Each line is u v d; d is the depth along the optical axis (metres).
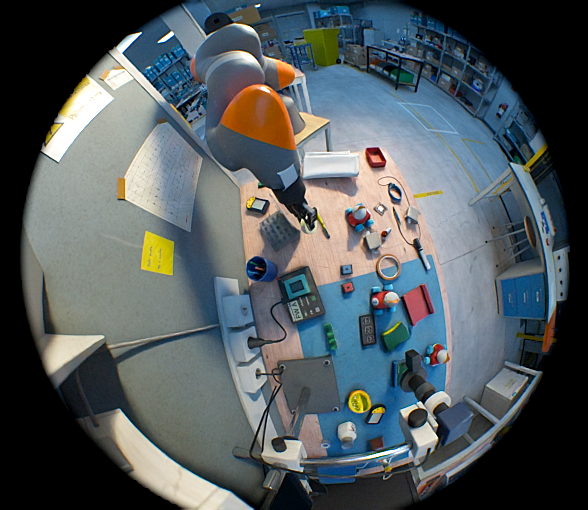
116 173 0.139
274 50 1.135
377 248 0.506
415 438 0.097
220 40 0.112
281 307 0.546
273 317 0.538
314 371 0.451
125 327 0.134
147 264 0.209
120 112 0.097
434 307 0.413
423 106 1.418
